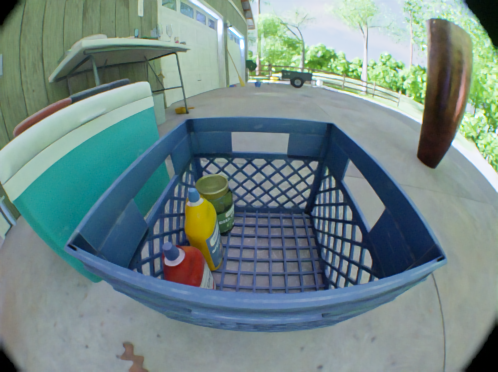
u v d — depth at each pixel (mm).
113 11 637
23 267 196
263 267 354
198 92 3125
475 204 341
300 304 65
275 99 2228
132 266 167
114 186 147
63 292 219
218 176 381
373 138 1066
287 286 304
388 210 148
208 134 353
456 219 332
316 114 1533
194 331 235
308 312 83
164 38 1659
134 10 849
